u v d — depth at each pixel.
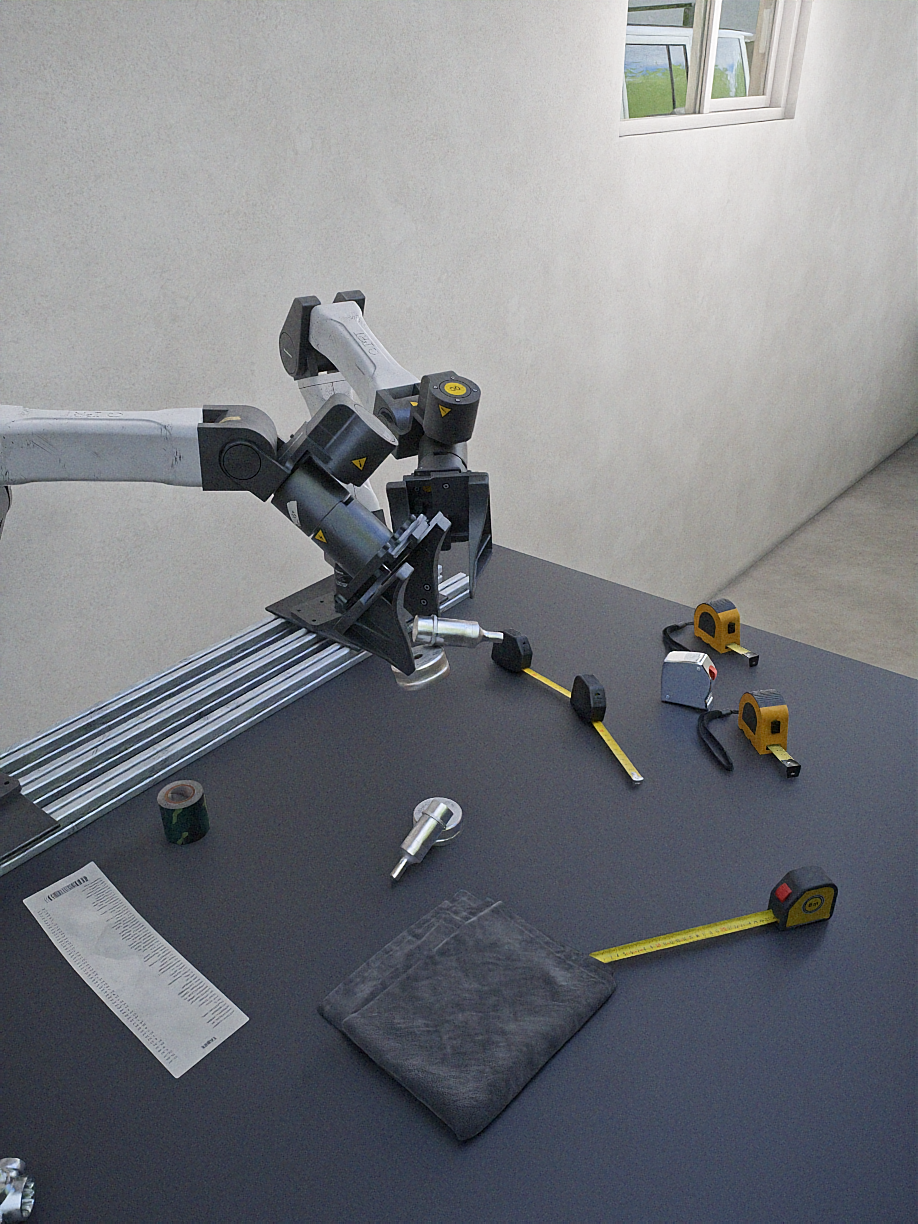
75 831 1.036
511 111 1.789
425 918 0.915
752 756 1.134
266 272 1.471
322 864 0.987
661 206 2.302
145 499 1.428
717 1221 0.678
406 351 1.767
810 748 1.146
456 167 1.722
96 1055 0.800
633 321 2.368
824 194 3.030
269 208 1.441
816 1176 0.704
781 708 1.127
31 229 1.185
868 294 3.646
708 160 2.407
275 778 1.112
